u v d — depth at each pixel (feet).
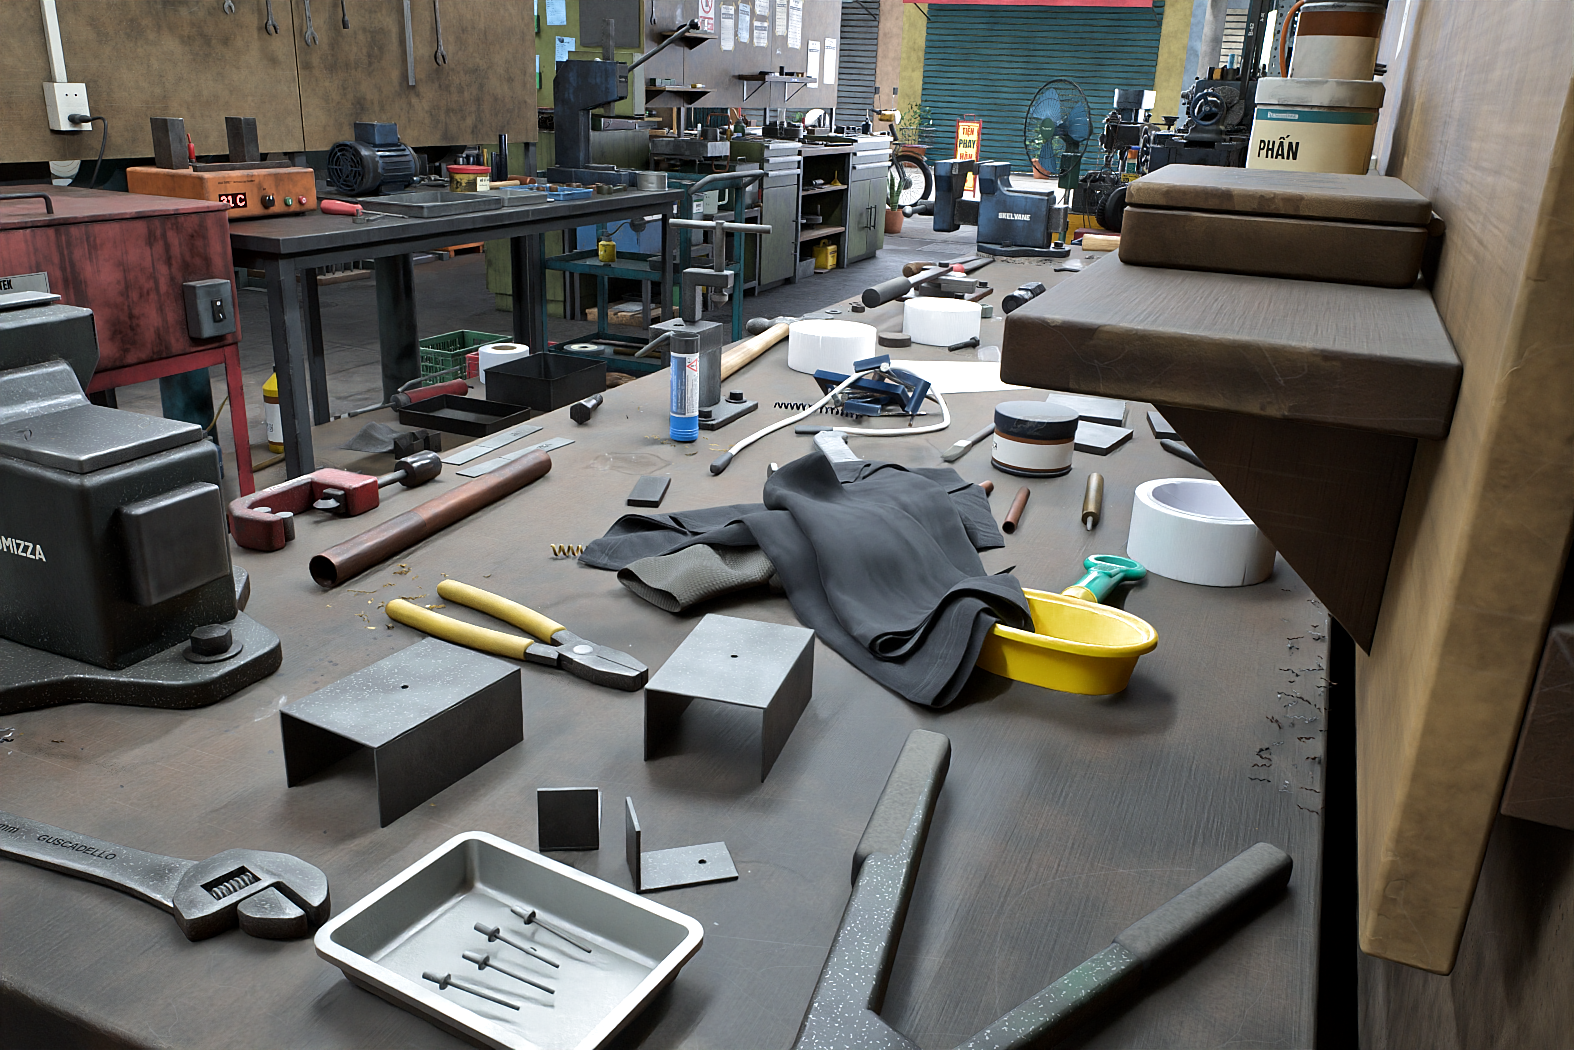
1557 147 0.661
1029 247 8.113
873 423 3.896
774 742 1.904
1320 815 1.851
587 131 12.291
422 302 21.127
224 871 1.552
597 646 2.213
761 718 2.058
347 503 2.878
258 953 1.466
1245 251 1.228
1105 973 1.414
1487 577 0.737
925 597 2.499
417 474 3.080
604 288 15.342
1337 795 2.478
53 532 1.944
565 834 1.674
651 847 1.700
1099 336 0.947
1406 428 0.880
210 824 1.708
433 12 11.551
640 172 12.068
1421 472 1.001
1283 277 1.226
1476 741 0.768
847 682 2.195
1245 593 2.673
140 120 8.944
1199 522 2.664
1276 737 2.070
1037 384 0.979
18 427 2.036
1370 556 1.117
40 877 1.584
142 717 1.976
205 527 2.066
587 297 20.807
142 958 1.450
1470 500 0.731
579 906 1.521
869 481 2.944
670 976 1.375
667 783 1.856
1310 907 1.635
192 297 7.284
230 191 8.144
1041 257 8.059
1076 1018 1.365
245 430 7.962
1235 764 1.980
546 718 2.027
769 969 1.476
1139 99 27.567
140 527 1.948
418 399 11.468
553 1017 1.381
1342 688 2.844
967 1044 1.294
